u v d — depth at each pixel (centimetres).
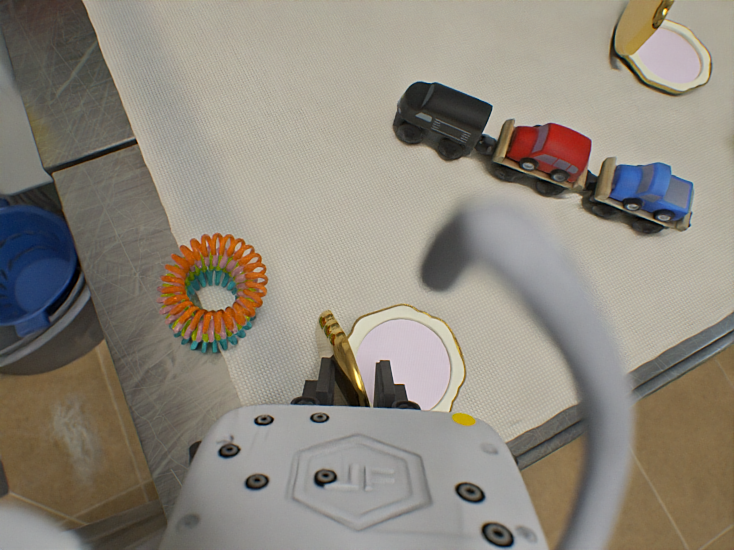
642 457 113.0
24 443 101.8
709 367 121.8
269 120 35.9
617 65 41.0
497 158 33.5
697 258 35.5
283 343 30.7
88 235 32.0
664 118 39.6
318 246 33.1
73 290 86.7
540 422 30.6
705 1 44.6
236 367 30.0
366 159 35.6
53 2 37.9
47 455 101.6
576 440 112.8
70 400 105.5
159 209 33.1
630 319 33.5
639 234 35.9
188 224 32.6
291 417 16.5
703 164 38.3
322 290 32.1
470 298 32.8
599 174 34.4
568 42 41.3
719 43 43.1
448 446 15.4
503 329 32.4
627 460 5.8
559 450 111.8
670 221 33.5
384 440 15.4
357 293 32.2
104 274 31.3
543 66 40.0
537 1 42.4
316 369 30.5
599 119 38.7
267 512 12.1
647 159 38.1
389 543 11.3
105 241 32.0
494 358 31.8
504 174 34.9
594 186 34.8
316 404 20.5
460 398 30.7
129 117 35.0
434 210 34.8
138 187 33.4
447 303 32.6
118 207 32.8
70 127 34.4
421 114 33.0
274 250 32.6
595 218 35.8
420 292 32.6
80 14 37.7
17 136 39.7
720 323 34.3
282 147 35.3
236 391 29.7
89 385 106.9
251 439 15.2
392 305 32.2
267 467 13.9
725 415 118.1
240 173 34.3
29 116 34.4
